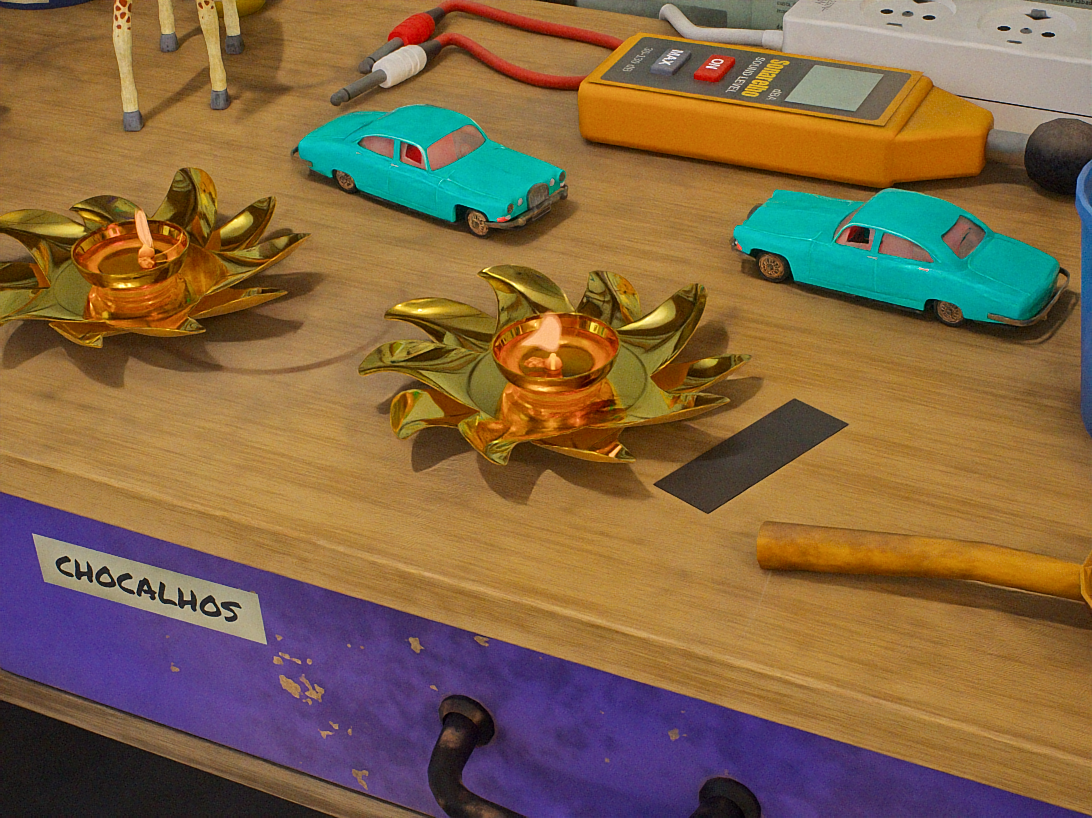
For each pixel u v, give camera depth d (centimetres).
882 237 78.7
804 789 64.5
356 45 99.6
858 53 89.1
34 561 77.2
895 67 88.6
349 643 71.2
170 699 77.7
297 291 79.8
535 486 68.1
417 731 71.8
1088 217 64.3
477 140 84.5
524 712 68.8
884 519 65.7
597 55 97.2
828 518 65.9
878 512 66.0
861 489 67.1
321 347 76.2
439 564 64.8
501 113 92.4
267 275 81.0
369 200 85.9
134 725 80.0
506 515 66.8
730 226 82.5
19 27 103.5
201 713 77.2
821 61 88.0
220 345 76.7
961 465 68.0
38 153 91.2
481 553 65.2
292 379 74.4
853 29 88.6
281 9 103.9
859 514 66.0
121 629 76.9
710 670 60.9
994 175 85.1
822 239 76.7
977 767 58.0
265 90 95.7
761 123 84.6
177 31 102.1
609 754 67.8
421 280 80.0
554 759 69.2
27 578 78.0
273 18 102.9
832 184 85.1
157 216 82.7
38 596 78.3
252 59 98.8
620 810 69.0
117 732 80.7
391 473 69.1
